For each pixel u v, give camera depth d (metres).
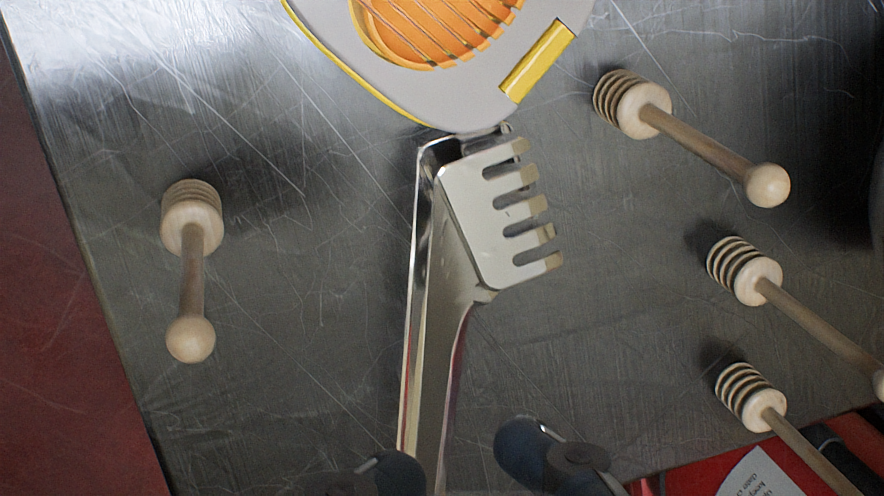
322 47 0.327
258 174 0.342
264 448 0.383
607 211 0.381
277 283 0.359
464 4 0.326
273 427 0.381
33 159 1.146
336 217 0.355
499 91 0.336
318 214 0.353
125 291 0.346
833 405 0.446
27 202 1.162
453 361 0.360
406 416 0.391
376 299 0.371
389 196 0.357
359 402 0.386
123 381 1.275
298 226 0.353
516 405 0.404
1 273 1.185
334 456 0.392
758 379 0.412
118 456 1.313
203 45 0.322
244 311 0.360
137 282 0.346
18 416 1.258
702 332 0.413
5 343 1.219
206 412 0.372
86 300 1.223
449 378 0.362
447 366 0.360
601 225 0.383
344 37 0.317
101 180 0.330
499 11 0.318
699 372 0.421
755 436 0.442
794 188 0.398
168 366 0.361
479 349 0.390
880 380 0.307
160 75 0.322
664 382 0.418
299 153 0.343
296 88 0.335
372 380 0.384
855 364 0.322
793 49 0.375
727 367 0.422
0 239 1.170
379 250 0.364
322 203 0.352
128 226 0.338
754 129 0.383
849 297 0.425
